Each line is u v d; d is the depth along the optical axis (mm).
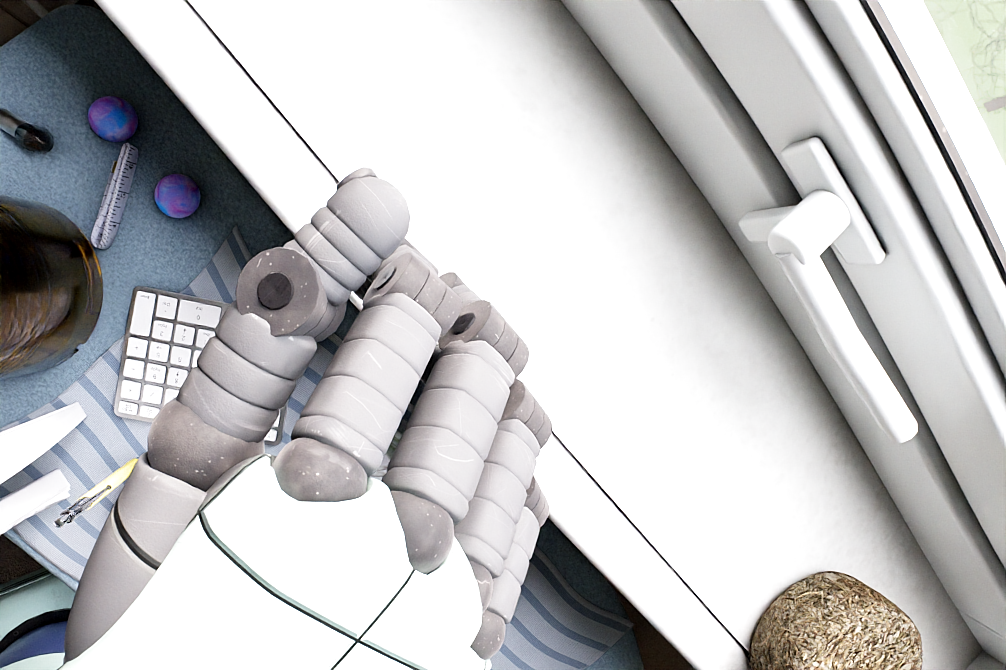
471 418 119
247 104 262
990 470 272
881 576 390
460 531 120
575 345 314
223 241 466
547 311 308
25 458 361
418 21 276
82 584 93
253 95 263
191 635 84
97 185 437
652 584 343
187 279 463
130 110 416
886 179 212
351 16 268
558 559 569
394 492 107
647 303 321
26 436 371
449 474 110
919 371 270
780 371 346
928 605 407
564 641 582
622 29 264
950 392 259
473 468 116
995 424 246
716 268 328
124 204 442
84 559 465
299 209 274
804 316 317
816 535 369
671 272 322
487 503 124
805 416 355
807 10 196
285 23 262
